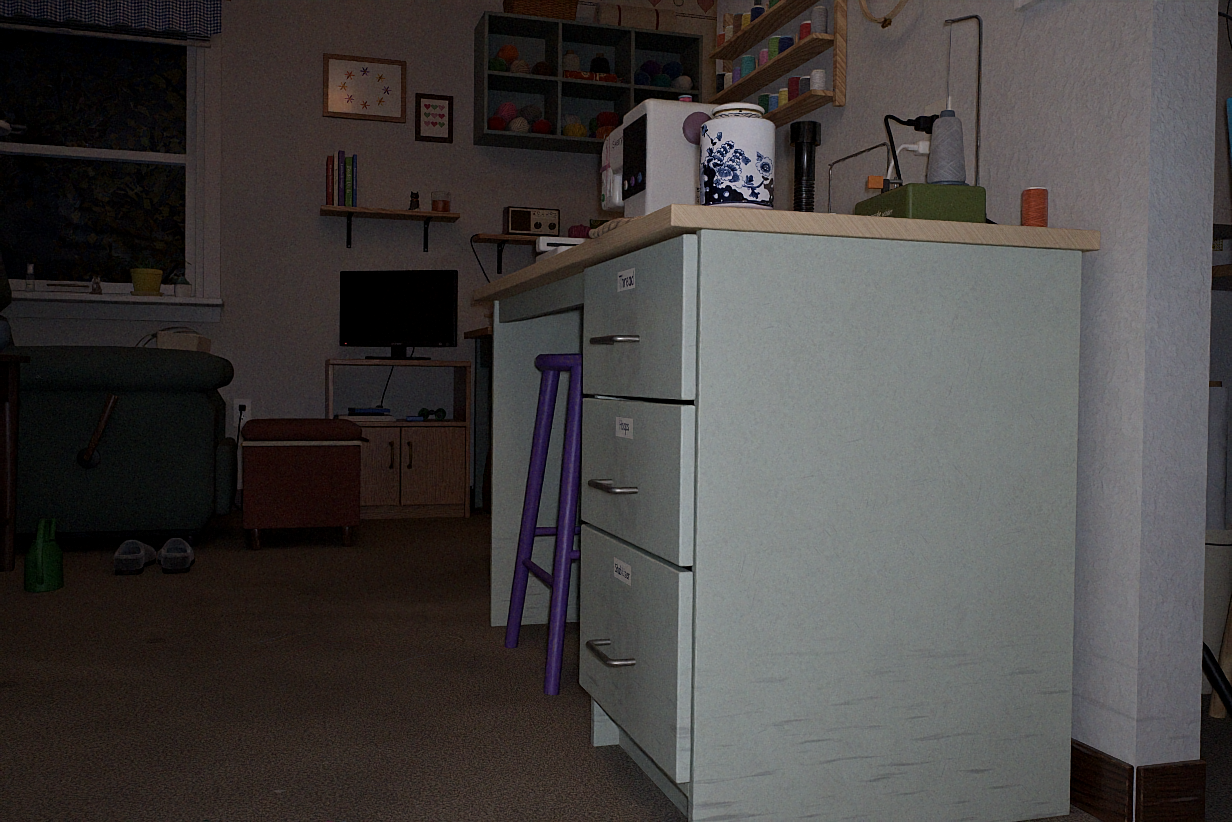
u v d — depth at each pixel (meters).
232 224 4.458
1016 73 1.577
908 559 1.330
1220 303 2.193
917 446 1.330
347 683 1.974
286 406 4.539
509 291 2.169
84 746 1.624
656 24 4.751
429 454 4.292
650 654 1.339
